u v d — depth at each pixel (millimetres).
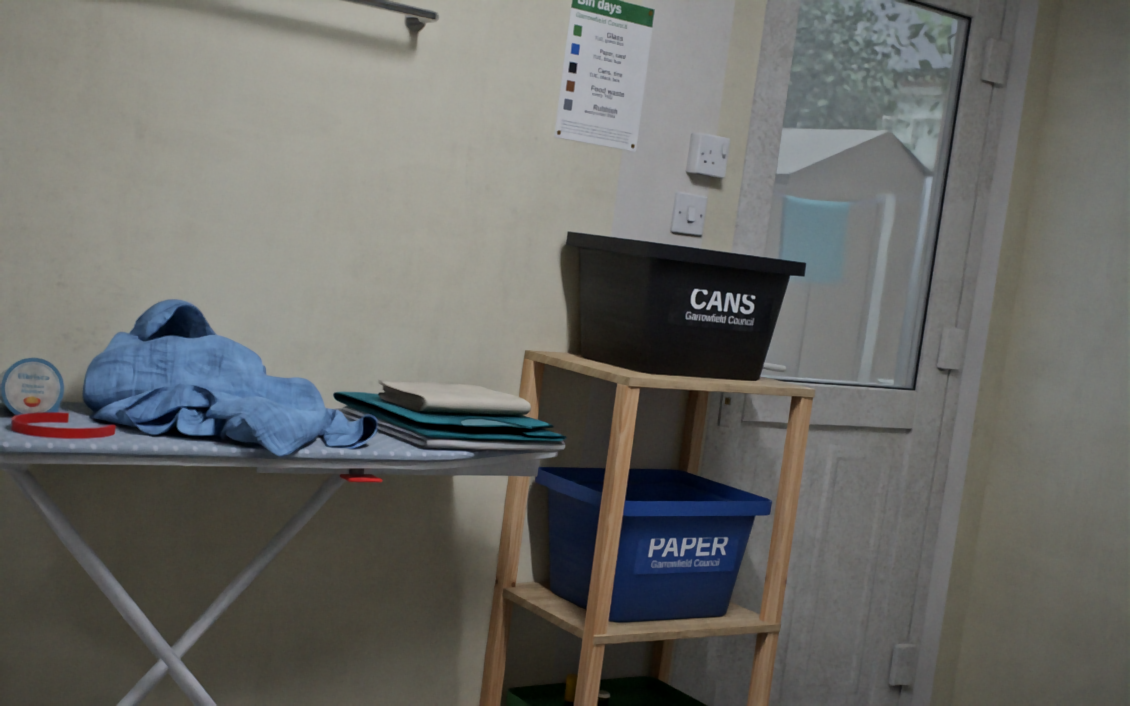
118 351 2272
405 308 2746
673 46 3021
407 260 2734
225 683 2643
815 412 3501
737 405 3351
